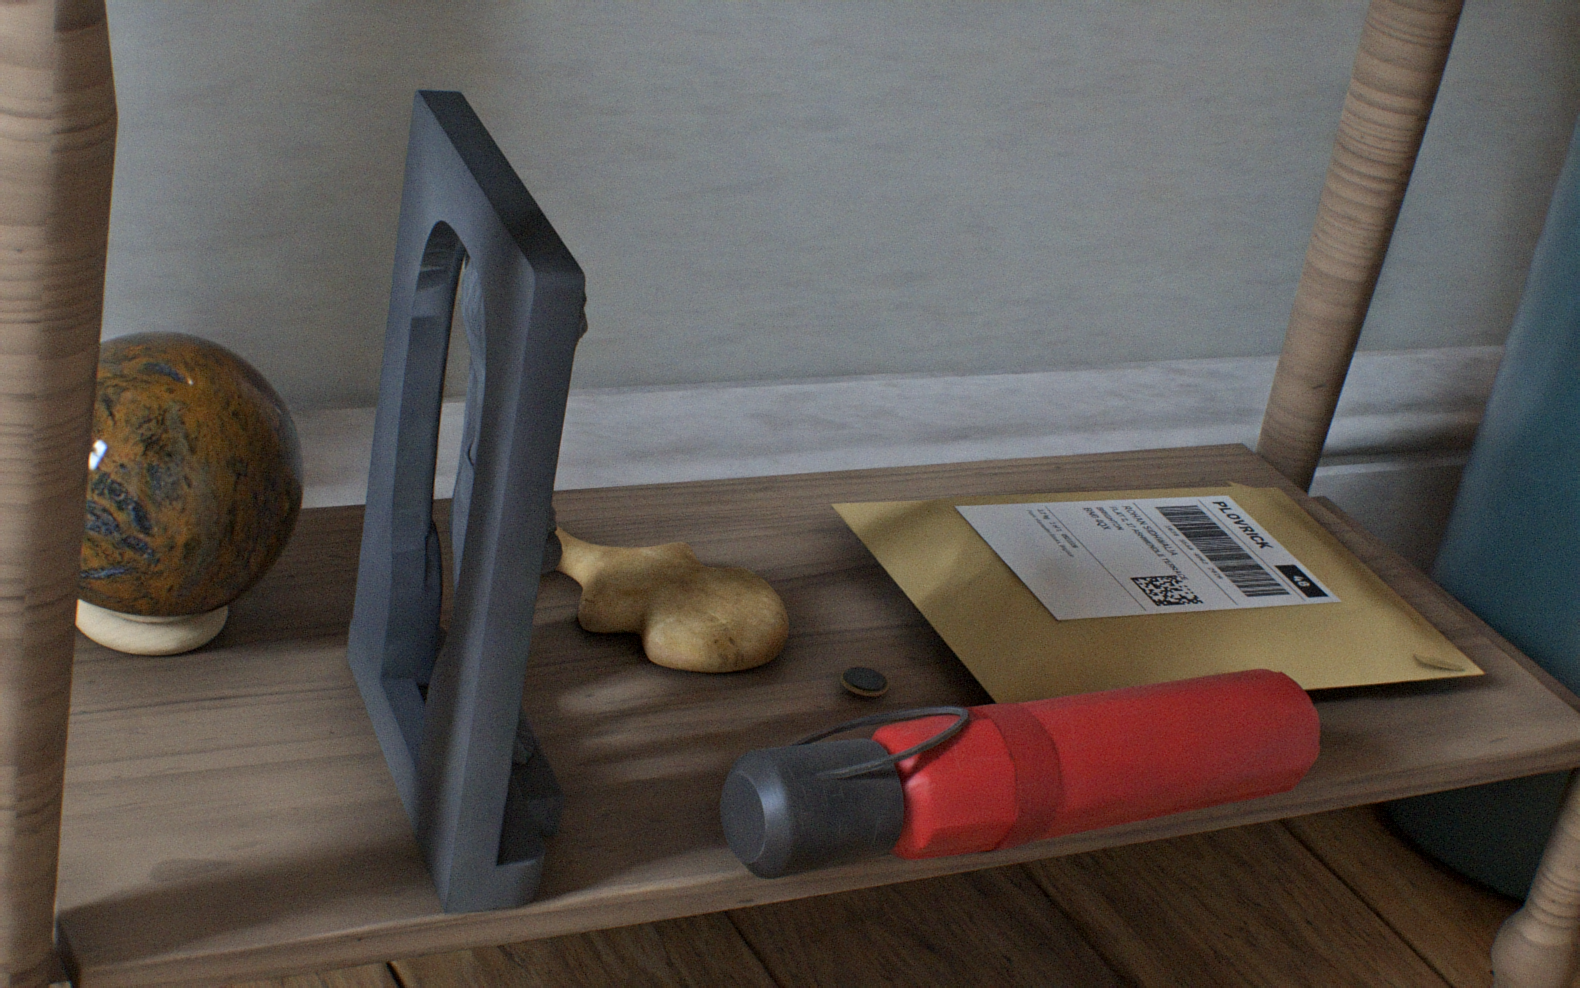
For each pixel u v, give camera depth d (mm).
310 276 1075
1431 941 1285
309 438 1100
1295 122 1285
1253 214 1302
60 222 644
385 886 844
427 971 1125
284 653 960
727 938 1186
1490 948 1288
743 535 1111
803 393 1214
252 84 1020
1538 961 1148
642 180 1127
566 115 1093
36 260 646
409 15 1037
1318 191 1315
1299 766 970
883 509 1122
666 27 1094
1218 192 1284
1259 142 1280
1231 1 1228
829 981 1171
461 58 1057
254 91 1022
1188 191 1274
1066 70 1203
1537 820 1302
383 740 912
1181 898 1281
